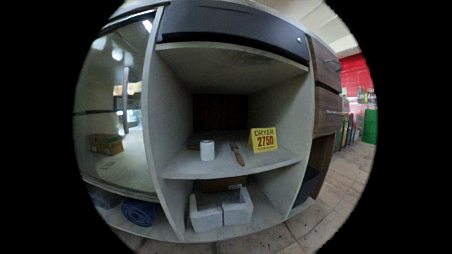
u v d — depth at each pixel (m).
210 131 0.763
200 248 0.252
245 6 0.158
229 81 0.445
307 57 0.206
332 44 1.688
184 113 0.493
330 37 1.525
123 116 0.137
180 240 0.222
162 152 0.231
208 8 0.146
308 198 0.384
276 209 0.375
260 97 0.599
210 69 0.307
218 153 0.353
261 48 0.208
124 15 0.110
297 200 0.332
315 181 0.331
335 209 0.288
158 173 0.194
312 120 0.251
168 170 0.221
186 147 0.401
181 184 0.359
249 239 0.299
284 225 0.336
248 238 0.305
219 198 0.490
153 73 0.176
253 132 0.366
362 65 1.318
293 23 0.192
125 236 0.182
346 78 2.118
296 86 0.308
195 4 0.138
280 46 0.187
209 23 0.153
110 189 0.159
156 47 0.161
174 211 0.234
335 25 1.058
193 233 0.268
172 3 0.127
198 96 0.742
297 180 0.290
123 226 0.184
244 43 0.195
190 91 0.640
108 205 0.216
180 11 0.136
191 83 0.461
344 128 1.004
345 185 0.417
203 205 0.432
